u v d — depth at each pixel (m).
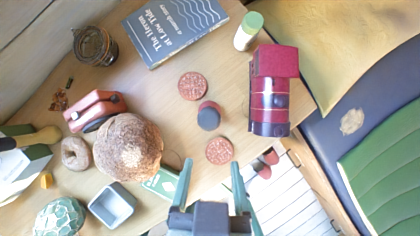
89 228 0.373
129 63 0.324
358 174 0.664
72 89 0.332
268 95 0.241
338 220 0.882
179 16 0.295
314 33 0.503
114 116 0.267
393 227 0.696
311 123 0.672
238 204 0.181
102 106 0.248
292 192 1.147
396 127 0.640
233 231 0.139
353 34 0.487
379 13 0.480
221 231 0.119
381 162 0.661
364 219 0.705
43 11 0.228
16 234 0.381
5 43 0.228
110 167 0.224
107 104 0.260
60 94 0.327
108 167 0.224
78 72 0.327
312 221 1.177
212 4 0.291
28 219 0.375
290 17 0.517
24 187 0.353
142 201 0.358
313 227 1.184
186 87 0.319
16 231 0.380
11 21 0.213
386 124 0.645
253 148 0.339
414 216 0.690
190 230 0.139
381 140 0.648
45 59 0.295
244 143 0.338
